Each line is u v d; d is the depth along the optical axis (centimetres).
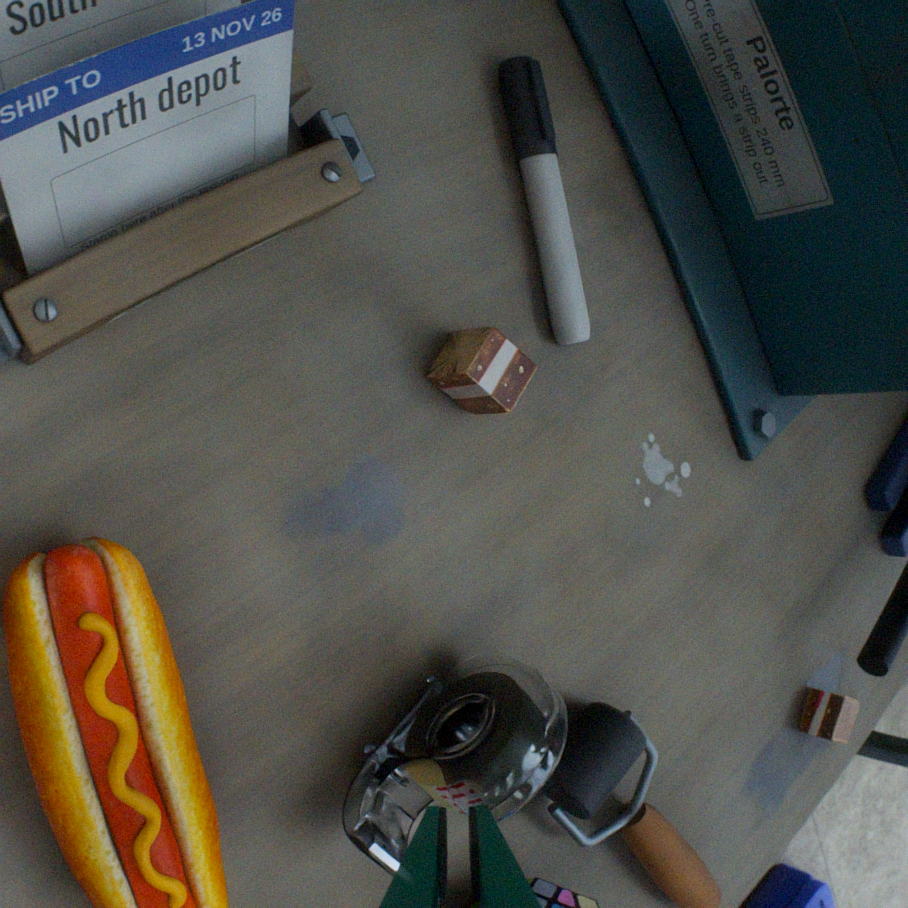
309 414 31.9
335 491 32.5
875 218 35.8
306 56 31.6
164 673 24.9
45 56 22.6
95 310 24.1
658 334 42.1
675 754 43.3
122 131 23.3
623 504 40.8
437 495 35.0
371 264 33.3
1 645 25.5
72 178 23.2
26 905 25.3
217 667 29.8
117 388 27.9
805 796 50.8
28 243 23.7
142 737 24.5
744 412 44.7
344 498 32.6
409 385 34.3
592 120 39.8
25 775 25.7
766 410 45.9
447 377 33.5
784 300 42.7
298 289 31.6
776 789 48.8
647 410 41.6
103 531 27.6
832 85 33.9
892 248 35.9
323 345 32.2
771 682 47.9
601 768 35.8
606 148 40.3
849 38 32.0
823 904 166.1
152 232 25.1
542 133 35.6
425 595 34.7
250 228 26.9
